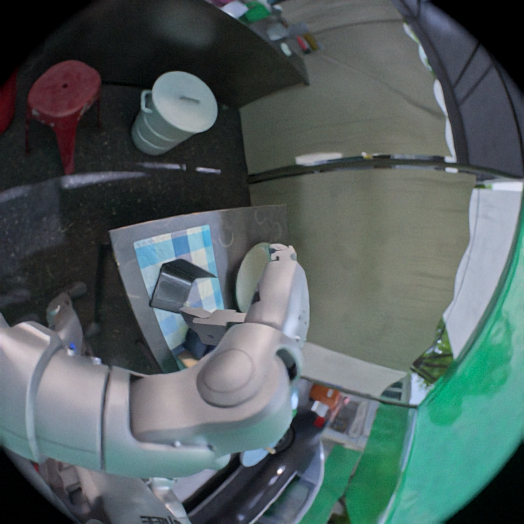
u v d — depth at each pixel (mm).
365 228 1173
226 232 557
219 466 184
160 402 63
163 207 1051
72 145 393
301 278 154
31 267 439
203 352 409
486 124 441
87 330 677
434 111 559
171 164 1033
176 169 1072
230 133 1392
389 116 762
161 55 437
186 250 449
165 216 1074
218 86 877
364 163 1018
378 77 666
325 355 1763
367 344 1437
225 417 60
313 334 1772
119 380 57
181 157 1080
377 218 1095
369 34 455
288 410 78
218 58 584
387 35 384
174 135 711
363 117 877
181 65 570
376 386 1462
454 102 750
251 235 656
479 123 533
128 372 68
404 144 793
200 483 1345
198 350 419
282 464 1717
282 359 120
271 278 145
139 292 356
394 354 1282
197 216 464
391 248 1099
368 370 1475
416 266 1013
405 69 499
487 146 565
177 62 534
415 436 852
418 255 985
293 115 1143
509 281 449
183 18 239
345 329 1522
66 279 611
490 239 782
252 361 83
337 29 541
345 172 1119
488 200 749
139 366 968
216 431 56
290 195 1431
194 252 470
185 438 52
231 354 87
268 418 62
